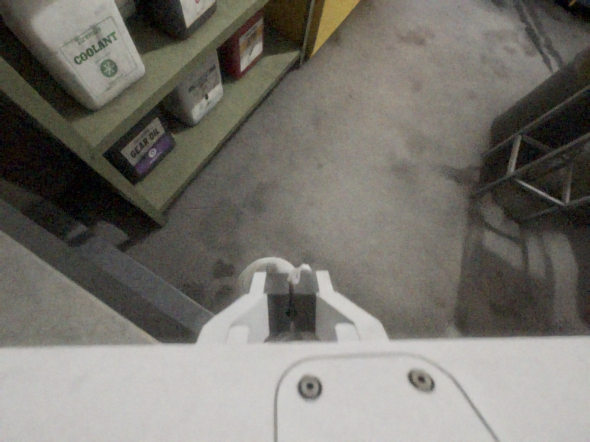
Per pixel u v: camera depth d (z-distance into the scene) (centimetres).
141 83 68.7
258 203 121.9
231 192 121.9
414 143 144.8
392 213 129.2
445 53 171.8
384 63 161.7
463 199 137.2
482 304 120.2
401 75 160.2
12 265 21.5
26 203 85.1
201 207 117.8
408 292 117.6
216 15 79.8
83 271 26.5
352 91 151.1
